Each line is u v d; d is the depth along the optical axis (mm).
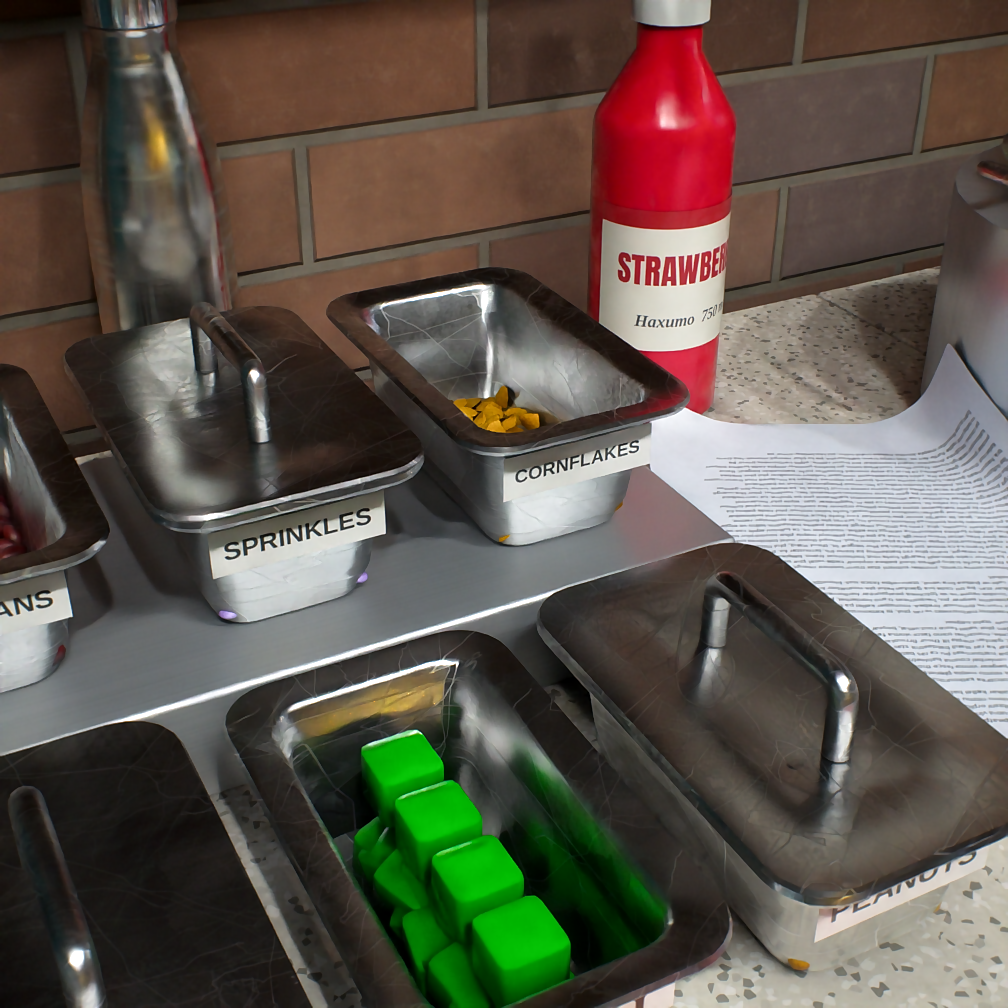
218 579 541
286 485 520
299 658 541
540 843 485
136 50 630
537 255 886
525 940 418
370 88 785
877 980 469
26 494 567
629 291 764
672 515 630
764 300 990
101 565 597
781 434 798
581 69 840
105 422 564
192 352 626
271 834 528
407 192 824
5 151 711
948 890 503
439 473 635
